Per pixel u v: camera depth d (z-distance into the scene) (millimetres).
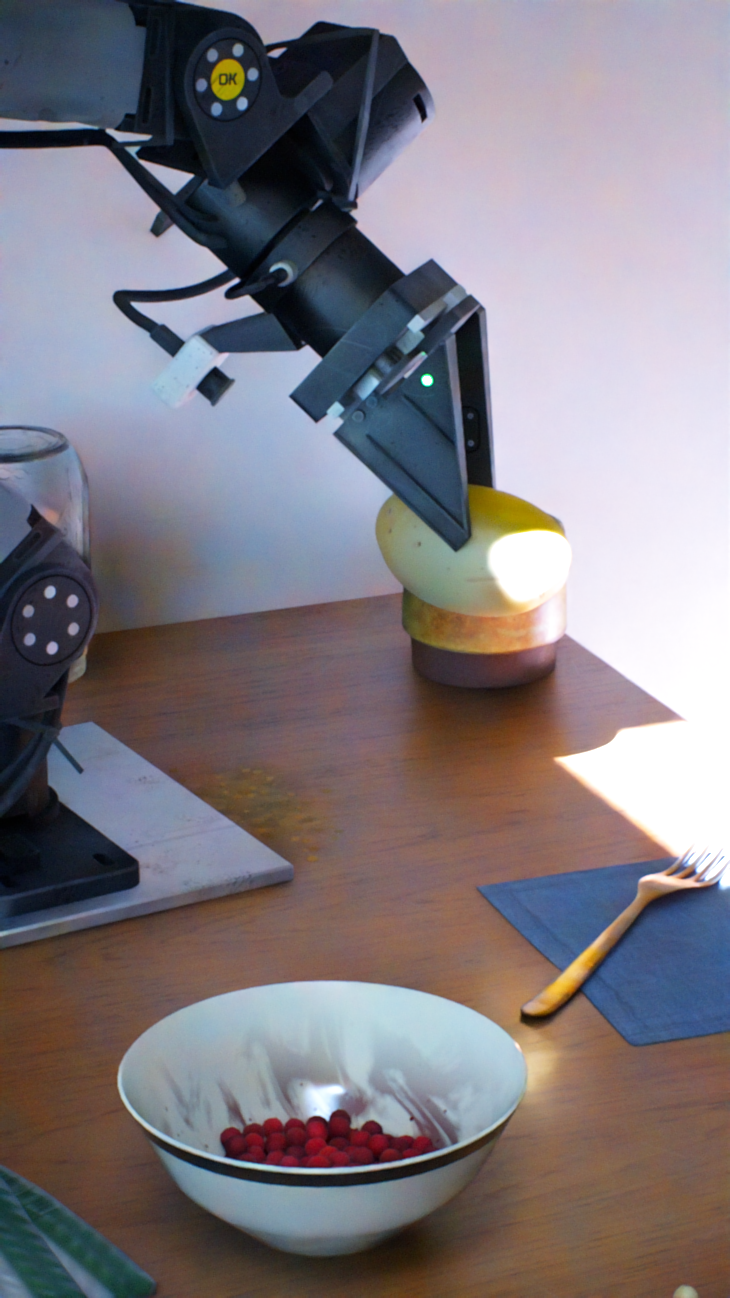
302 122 1496
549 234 1867
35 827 1494
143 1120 1141
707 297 1920
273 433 1841
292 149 1513
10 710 1463
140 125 1432
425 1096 1227
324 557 1878
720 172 1897
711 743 1646
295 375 1834
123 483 1815
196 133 1443
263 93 1456
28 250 1751
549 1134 1256
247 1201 1127
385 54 1505
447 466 1492
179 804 1551
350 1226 1131
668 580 1972
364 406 1493
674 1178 1222
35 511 1456
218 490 1839
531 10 1819
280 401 1836
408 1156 1191
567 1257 1168
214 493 1838
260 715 1687
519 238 1861
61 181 1746
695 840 1510
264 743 1649
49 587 1458
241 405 1828
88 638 1478
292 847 1523
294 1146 1208
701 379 1936
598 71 1846
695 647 1995
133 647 1787
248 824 1549
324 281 1489
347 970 1396
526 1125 1263
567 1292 1146
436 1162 1121
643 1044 1326
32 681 1466
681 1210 1200
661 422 1935
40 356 1773
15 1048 1327
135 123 1430
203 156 1451
